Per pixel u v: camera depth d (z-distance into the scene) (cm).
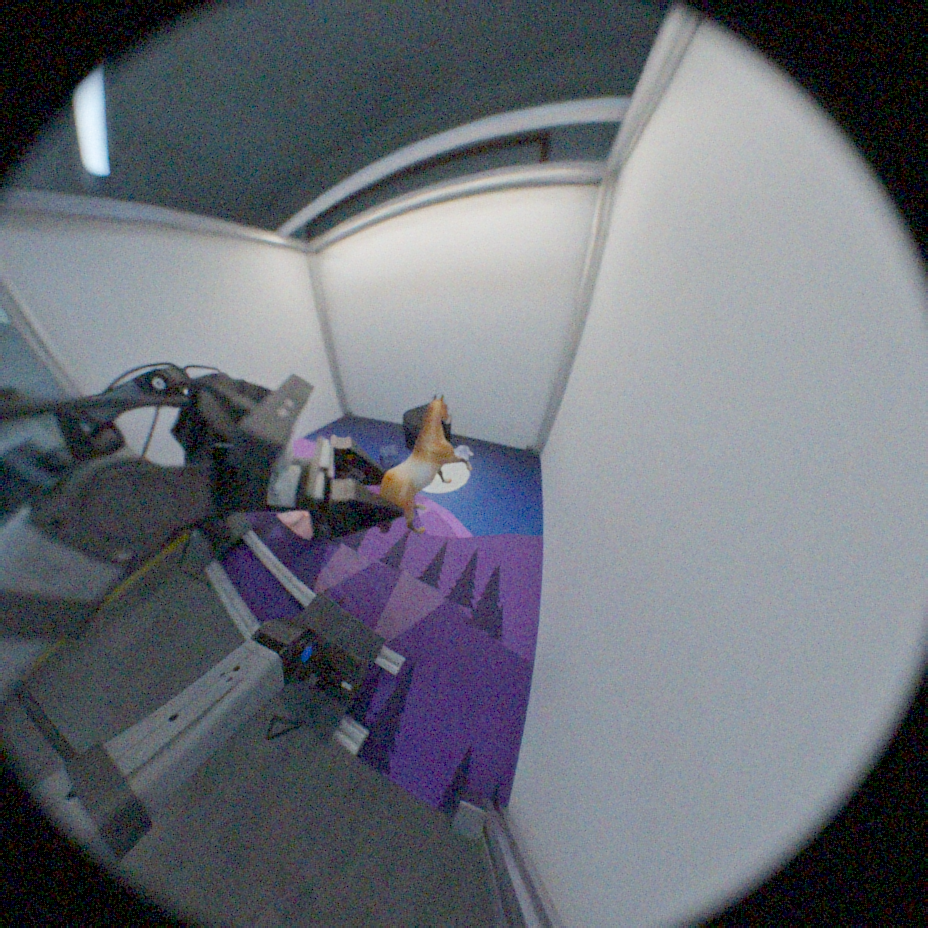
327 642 24.9
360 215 46.6
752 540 5.6
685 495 11.5
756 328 5.6
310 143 50.4
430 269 56.4
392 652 26.3
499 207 36.7
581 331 48.1
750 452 6.5
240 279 45.8
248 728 38.9
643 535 15.4
